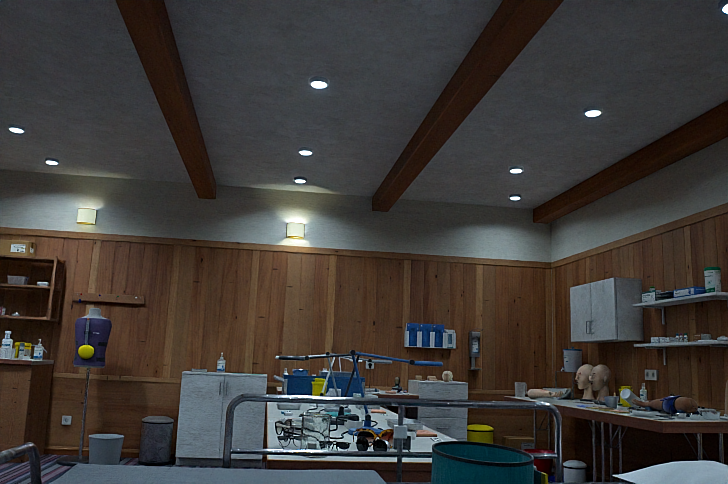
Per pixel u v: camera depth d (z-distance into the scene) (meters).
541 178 5.965
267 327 6.469
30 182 6.382
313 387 4.329
